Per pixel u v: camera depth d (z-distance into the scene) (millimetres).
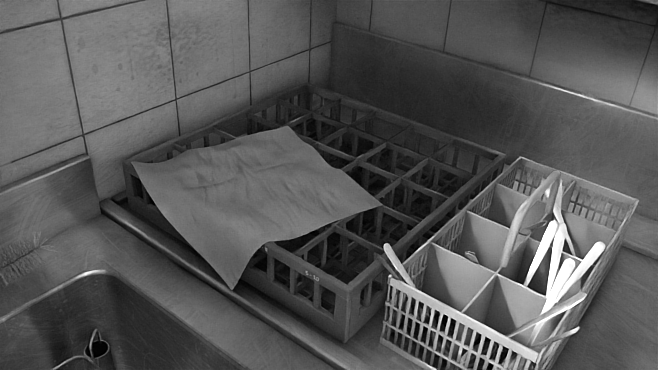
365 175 1080
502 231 883
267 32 1265
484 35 1218
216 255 900
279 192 970
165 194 951
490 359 712
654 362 819
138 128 1086
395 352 817
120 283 928
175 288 905
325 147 1116
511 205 980
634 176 1114
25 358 889
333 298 903
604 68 1093
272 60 1312
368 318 861
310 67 1431
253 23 1222
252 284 914
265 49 1280
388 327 806
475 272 808
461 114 1301
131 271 933
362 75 1431
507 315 802
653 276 980
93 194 1030
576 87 1140
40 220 963
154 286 907
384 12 1348
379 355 812
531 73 1187
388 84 1393
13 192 906
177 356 899
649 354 832
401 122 1223
